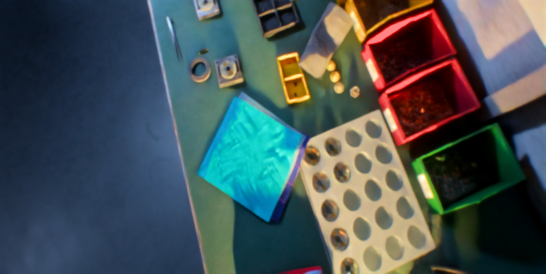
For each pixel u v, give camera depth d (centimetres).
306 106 61.6
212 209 55.6
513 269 53.1
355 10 63.9
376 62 62.3
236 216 55.3
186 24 66.9
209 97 61.9
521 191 57.0
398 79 57.5
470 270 53.0
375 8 65.8
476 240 54.4
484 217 55.6
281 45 65.6
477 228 55.0
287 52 65.1
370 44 62.4
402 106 59.5
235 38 65.9
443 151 57.2
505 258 53.6
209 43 65.5
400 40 63.6
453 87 58.4
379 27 61.3
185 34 66.1
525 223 55.4
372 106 61.7
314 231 54.7
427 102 59.8
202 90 62.4
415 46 63.2
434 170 55.5
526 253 53.9
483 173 55.9
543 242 54.4
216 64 62.7
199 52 64.6
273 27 66.5
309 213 55.6
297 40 66.0
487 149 55.9
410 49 62.8
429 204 55.7
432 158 56.7
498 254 53.8
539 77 45.7
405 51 62.7
